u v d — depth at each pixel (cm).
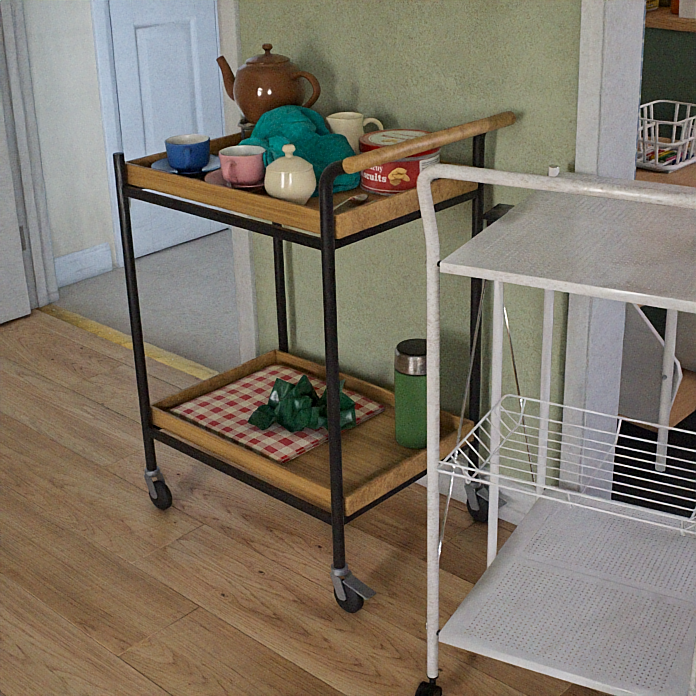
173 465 255.7
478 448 226.0
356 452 218.1
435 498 165.9
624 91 191.9
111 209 373.4
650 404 245.0
